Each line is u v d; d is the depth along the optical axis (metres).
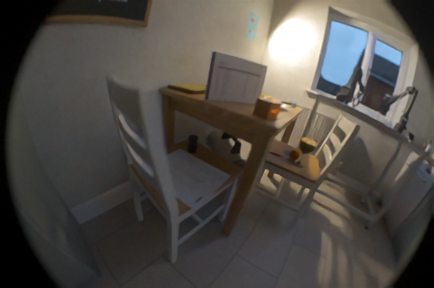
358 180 1.338
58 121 0.373
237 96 0.664
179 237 0.737
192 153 0.750
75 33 0.281
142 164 0.400
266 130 0.456
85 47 0.350
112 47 0.450
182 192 0.510
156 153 0.266
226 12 0.855
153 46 0.614
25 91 0.196
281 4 1.228
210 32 0.858
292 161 0.878
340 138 1.334
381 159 1.102
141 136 0.813
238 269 0.620
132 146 0.356
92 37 0.352
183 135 1.132
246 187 0.602
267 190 1.255
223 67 0.562
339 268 0.582
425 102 0.566
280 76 1.611
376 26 0.746
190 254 0.658
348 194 1.336
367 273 0.480
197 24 0.743
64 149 0.431
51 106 0.324
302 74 1.447
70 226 0.390
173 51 0.726
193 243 0.723
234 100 0.669
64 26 0.225
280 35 1.415
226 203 0.799
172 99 0.751
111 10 0.337
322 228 0.909
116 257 0.505
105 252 0.500
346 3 0.784
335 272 0.562
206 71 1.024
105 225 0.637
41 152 0.325
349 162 1.379
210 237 0.781
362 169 1.284
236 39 1.107
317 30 1.144
